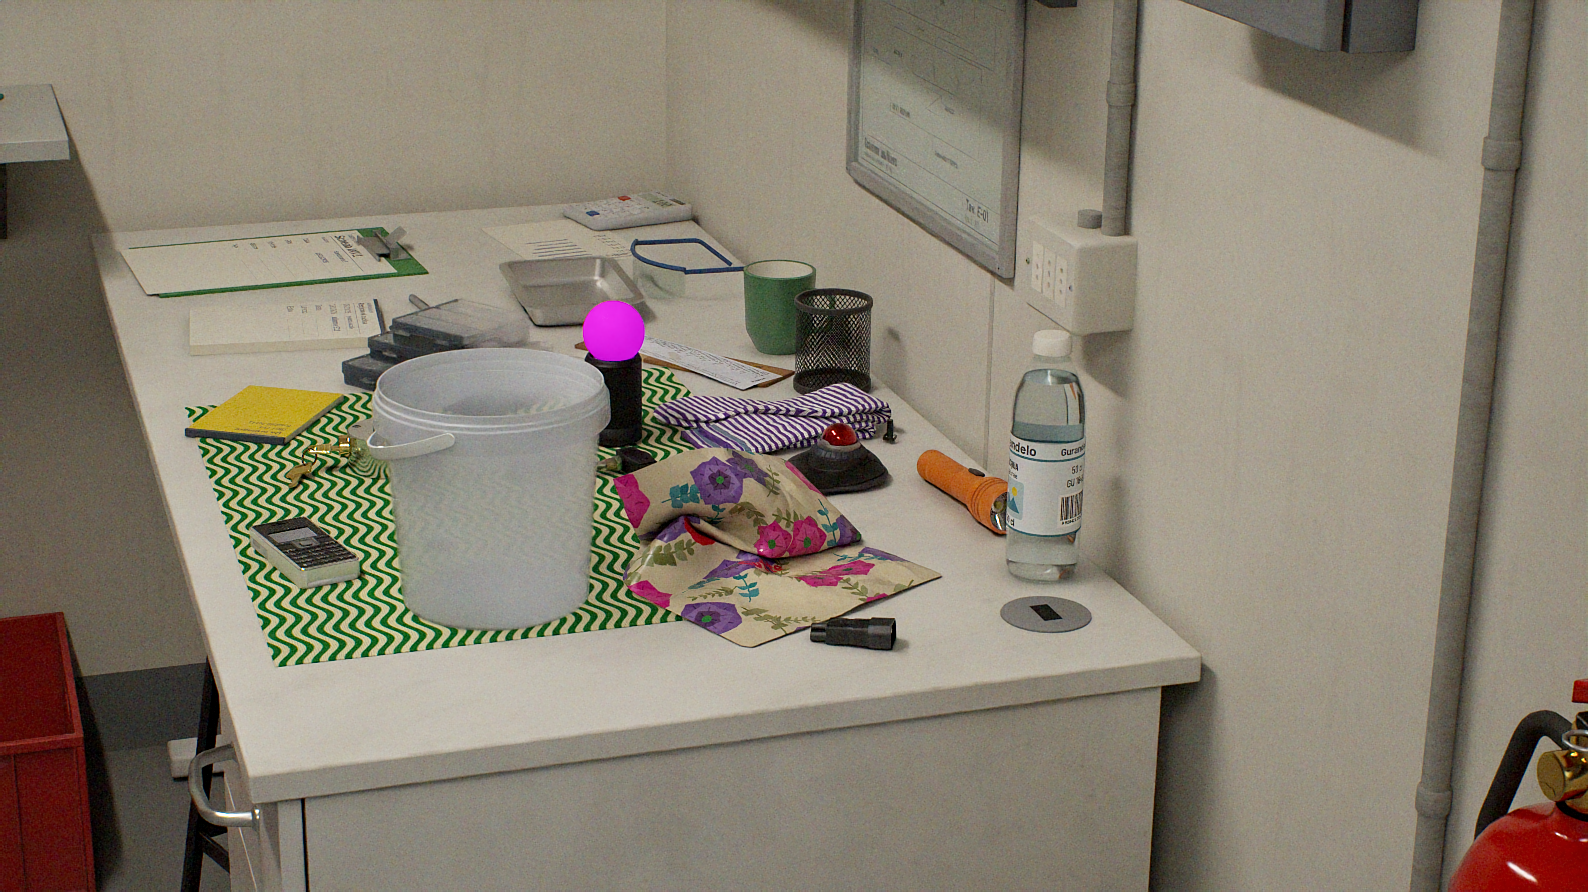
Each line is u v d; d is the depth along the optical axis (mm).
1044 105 2331
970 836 2097
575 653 2084
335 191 3430
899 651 2096
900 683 2037
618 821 1991
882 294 2782
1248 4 1810
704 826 2016
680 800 2002
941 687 2033
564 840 1982
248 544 2296
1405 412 1795
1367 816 1896
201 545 2295
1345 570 1893
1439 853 1788
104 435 3436
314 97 3382
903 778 2059
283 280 3098
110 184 3335
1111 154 2161
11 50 3245
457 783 1938
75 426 3420
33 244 3329
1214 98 2021
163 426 2598
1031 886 2131
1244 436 2024
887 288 2765
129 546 3495
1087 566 2276
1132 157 2169
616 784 1980
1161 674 2093
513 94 3463
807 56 2948
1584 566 1612
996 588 2225
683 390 2727
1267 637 2018
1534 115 1619
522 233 3334
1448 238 1724
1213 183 2035
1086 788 2118
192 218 3382
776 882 2053
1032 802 2105
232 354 2829
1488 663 1725
